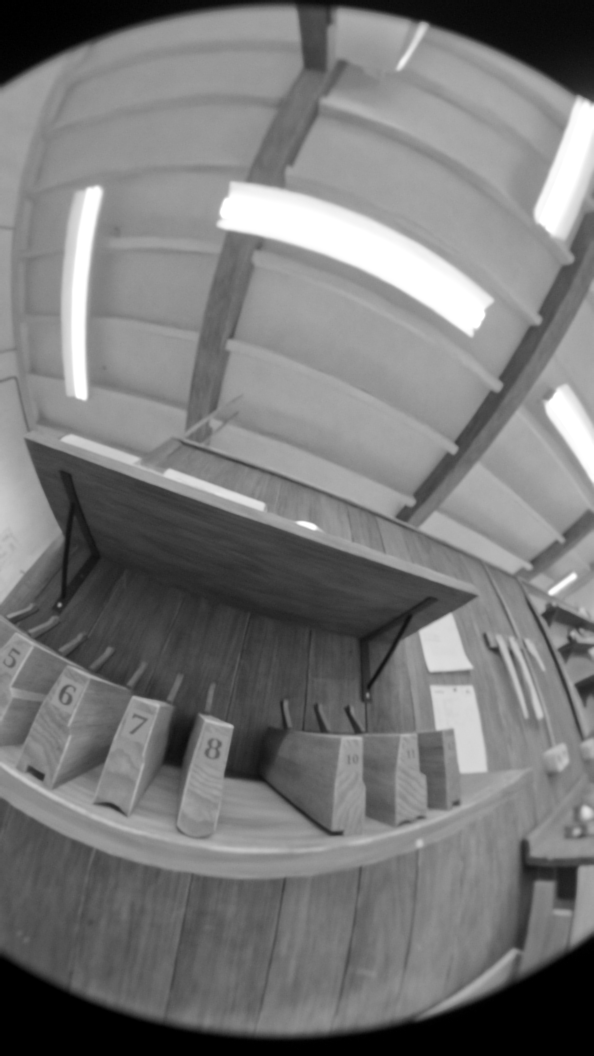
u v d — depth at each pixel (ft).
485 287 2.436
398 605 1.232
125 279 3.098
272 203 1.777
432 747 0.497
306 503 2.687
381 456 5.550
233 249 2.485
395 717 1.222
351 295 3.120
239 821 0.321
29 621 0.871
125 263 2.834
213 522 0.957
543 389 3.323
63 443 0.817
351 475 5.672
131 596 1.283
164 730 0.556
